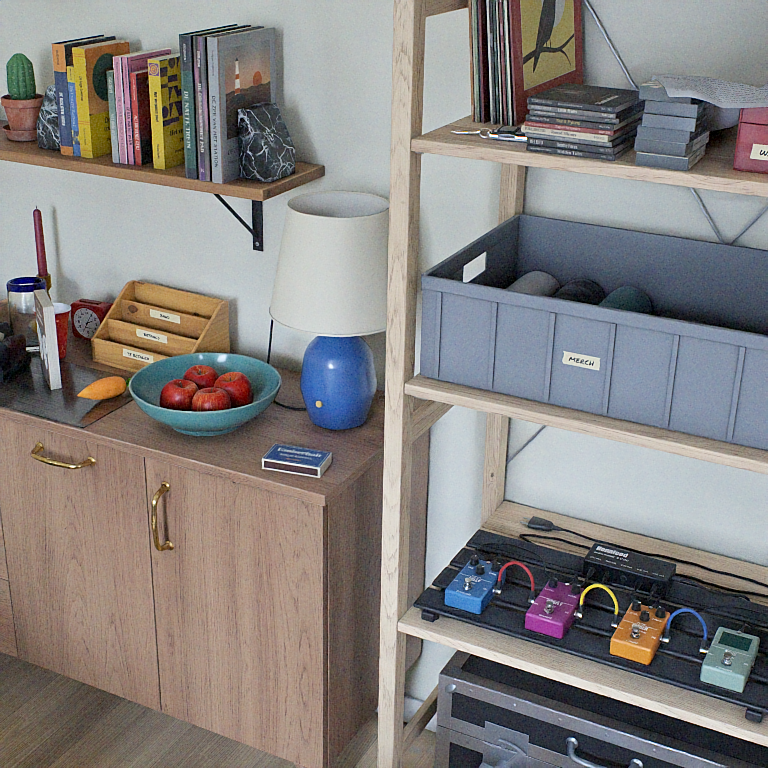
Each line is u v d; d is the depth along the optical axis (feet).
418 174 5.790
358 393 7.443
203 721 7.996
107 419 7.656
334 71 7.526
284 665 7.464
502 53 5.814
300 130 7.786
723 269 6.589
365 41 7.359
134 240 8.743
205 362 7.992
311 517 6.943
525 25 5.918
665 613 6.432
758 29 6.309
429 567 8.549
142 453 7.332
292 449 7.170
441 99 7.263
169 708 8.108
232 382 7.549
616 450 7.547
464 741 6.925
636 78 6.687
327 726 7.572
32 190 9.027
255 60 7.343
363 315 7.057
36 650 8.552
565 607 6.467
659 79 5.255
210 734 8.957
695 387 5.515
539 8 6.063
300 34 7.545
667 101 5.079
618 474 7.600
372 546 7.623
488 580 6.695
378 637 8.017
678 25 6.486
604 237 6.838
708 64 6.485
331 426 7.549
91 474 7.661
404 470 6.366
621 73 6.715
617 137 5.359
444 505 8.301
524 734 6.698
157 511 7.504
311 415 7.595
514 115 5.916
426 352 6.112
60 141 7.899
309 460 7.043
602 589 6.854
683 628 6.532
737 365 5.375
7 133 8.247
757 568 7.283
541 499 7.925
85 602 8.124
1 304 9.092
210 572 7.477
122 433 7.475
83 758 8.694
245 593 7.402
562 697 6.665
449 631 6.627
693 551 7.449
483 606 6.586
